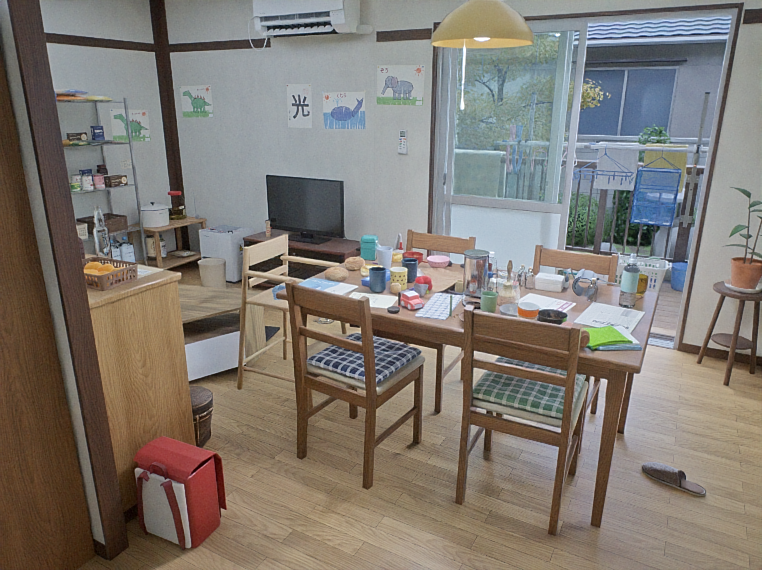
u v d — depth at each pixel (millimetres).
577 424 2320
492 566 1923
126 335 1945
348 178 4450
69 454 1811
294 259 3137
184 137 5190
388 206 4342
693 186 4665
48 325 1685
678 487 2308
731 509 2196
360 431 2704
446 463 2468
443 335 2211
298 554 1970
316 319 4082
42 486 1746
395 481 2350
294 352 2607
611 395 1930
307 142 4547
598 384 2761
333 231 4378
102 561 1936
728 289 3121
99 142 4340
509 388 2150
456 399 2997
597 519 2091
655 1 3162
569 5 3375
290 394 3041
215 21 4671
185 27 4841
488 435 2528
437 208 4220
